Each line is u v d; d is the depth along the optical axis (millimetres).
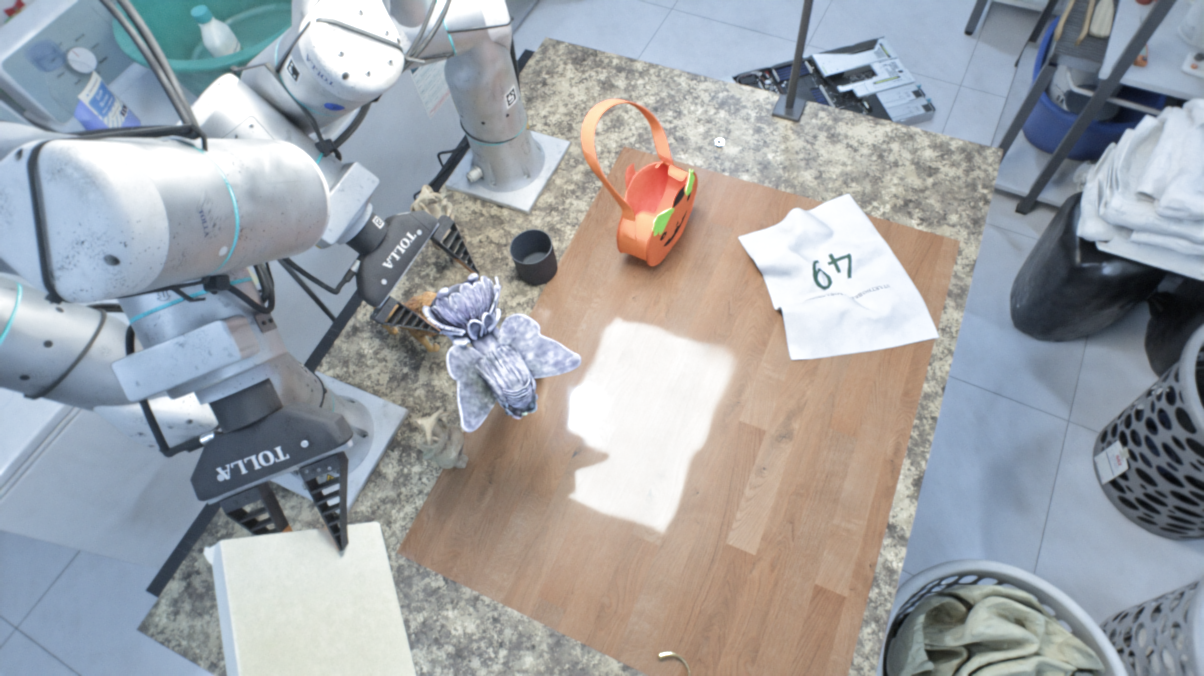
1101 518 1894
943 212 1351
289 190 541
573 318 1296
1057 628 1343
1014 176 2340
